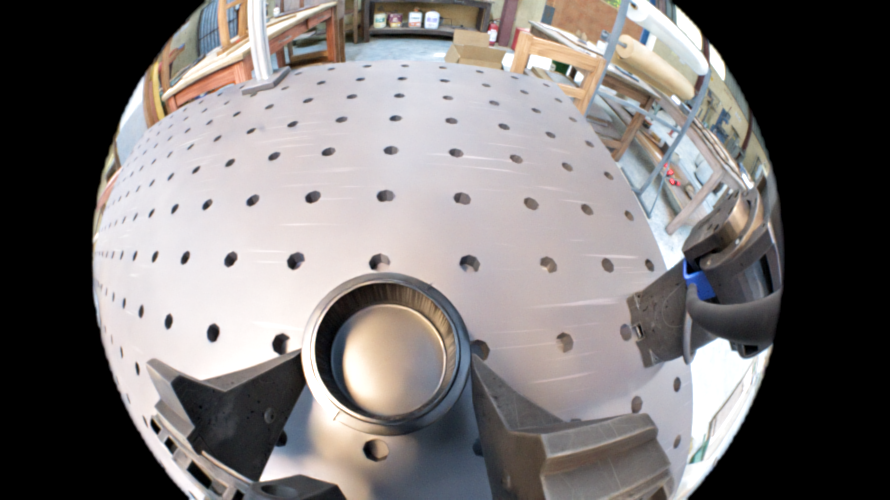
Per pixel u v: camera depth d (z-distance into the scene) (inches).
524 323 5.81
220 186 6.99
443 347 5.26
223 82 29.53
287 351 5.34
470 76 12.21
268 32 32.00
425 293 4.73
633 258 7.15
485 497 3.79
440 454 4.26
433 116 9.56
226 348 4.66
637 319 5.73
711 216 3.47
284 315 5.30
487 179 7.98
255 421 2.91
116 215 5.67
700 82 101.93
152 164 7.61
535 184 8.15
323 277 5.87
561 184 8.35
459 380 4.14
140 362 3.48
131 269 4.81
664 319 4.73
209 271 5.50
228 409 2.46
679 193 58.18
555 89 13.10
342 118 9.26
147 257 5.24
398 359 5.04
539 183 8.20
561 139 9.91
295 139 8.32
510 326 5.75
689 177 84.52
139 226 5.73
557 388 5.09
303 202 6.89
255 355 4.74
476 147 8.76
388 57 97.28
